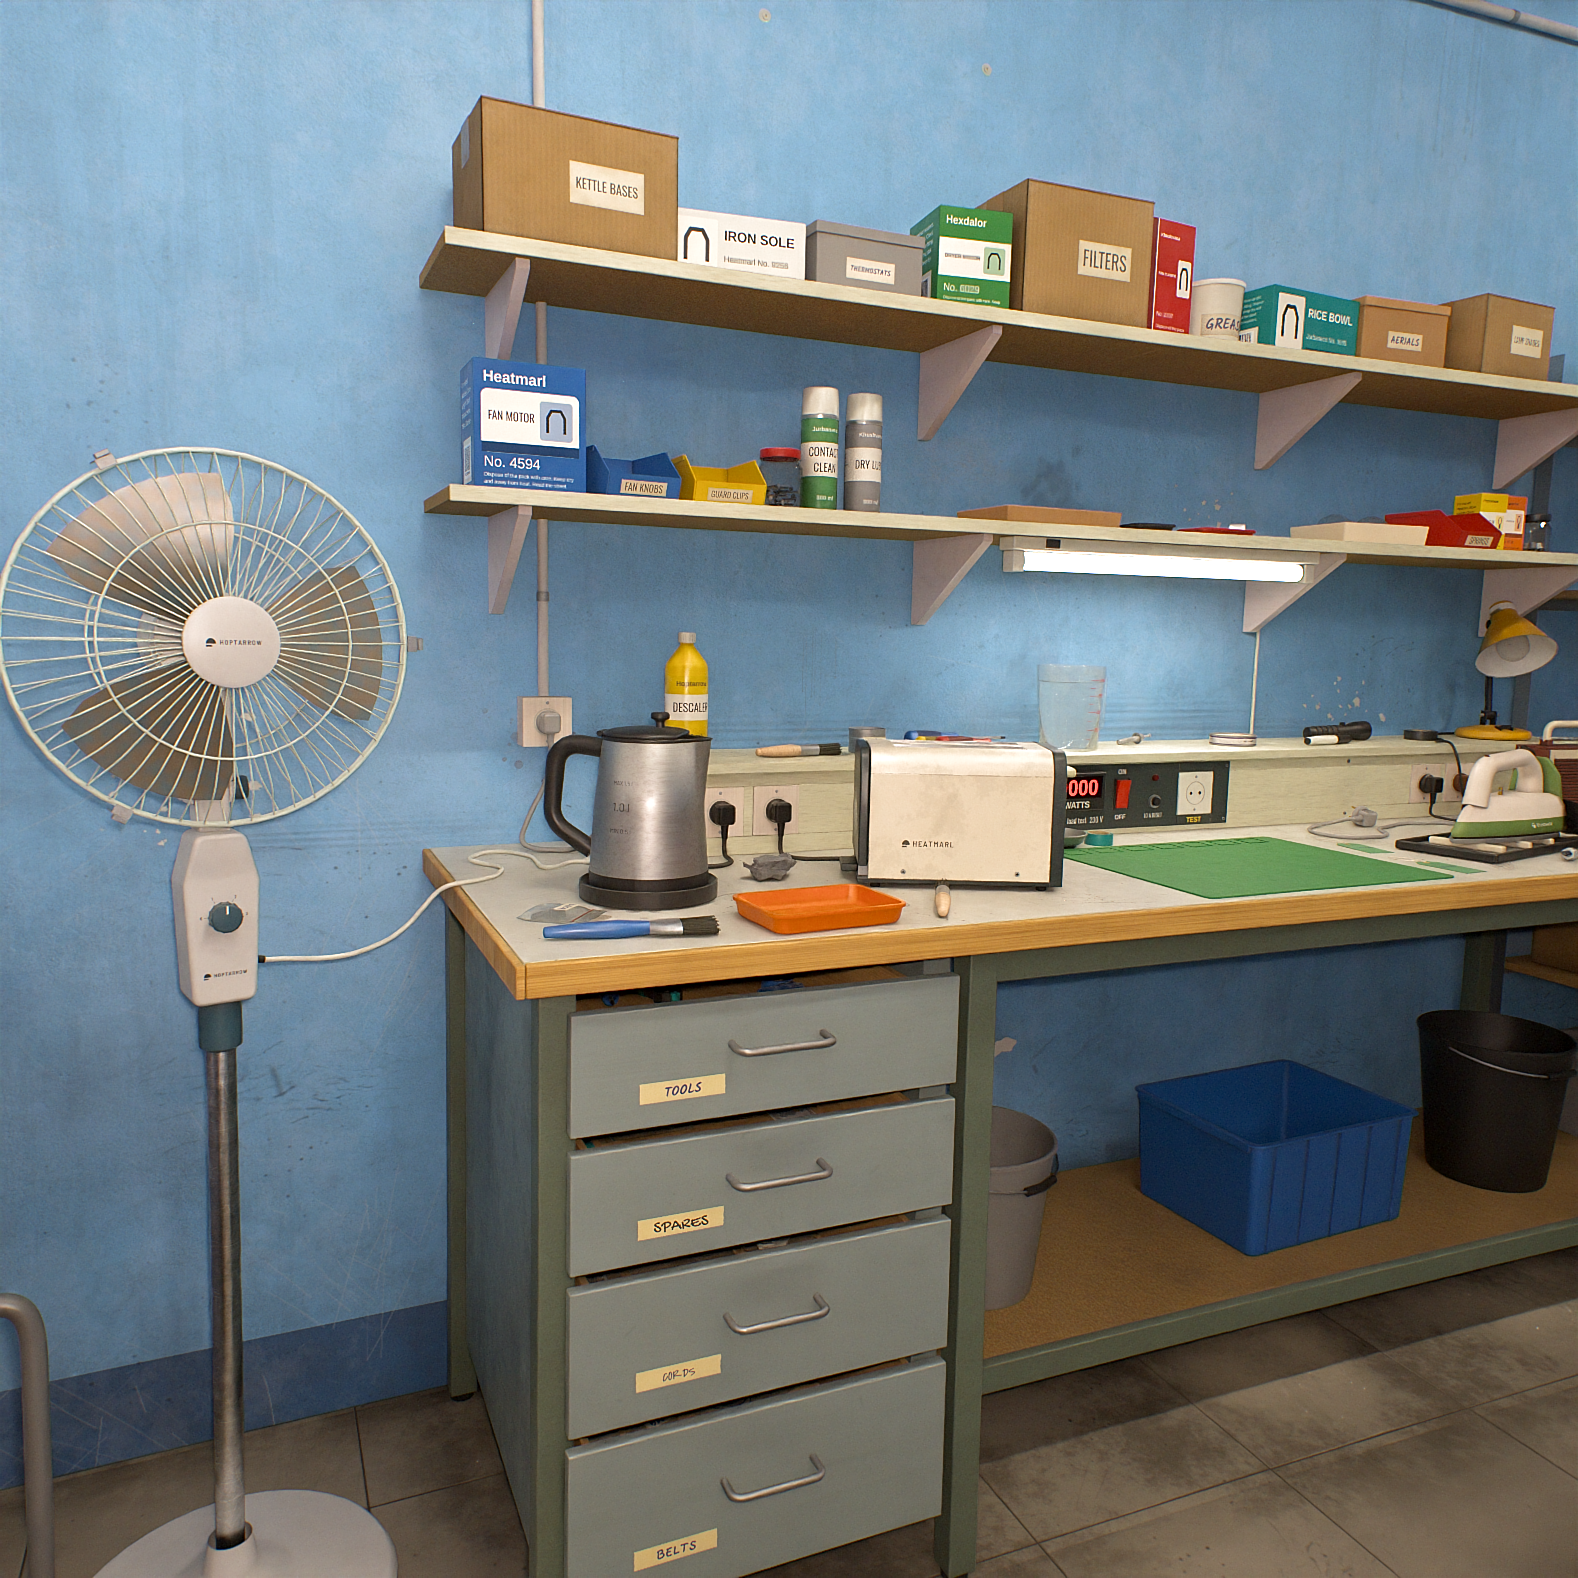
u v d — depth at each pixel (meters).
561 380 1.685
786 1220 1.411
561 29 1.818
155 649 1.280
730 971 1.333
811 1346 1.444
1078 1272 2.034
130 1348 1.796
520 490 1.626
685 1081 1.340
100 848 1.704
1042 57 2.135
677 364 1.943
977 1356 1.571
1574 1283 2.400
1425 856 1.993
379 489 1.791
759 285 1.724
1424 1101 2.486
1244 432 2.404
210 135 1.659
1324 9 2.358
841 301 1.788
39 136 1.587
